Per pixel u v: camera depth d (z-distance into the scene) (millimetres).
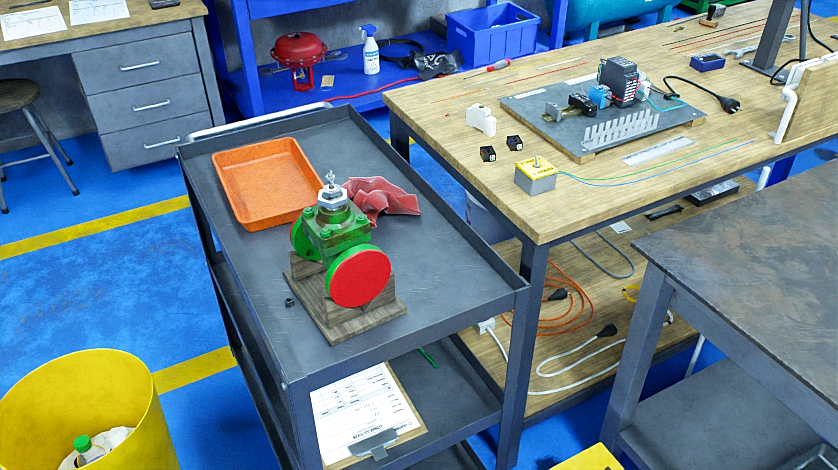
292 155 1584
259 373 1493
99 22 2469
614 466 1245
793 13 2170
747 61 1847
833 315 1165
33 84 2717
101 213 2777
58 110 3187
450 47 3613
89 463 1327
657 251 1309
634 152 1491
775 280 1238
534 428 1919
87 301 2357
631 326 1482
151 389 1583
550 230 1270
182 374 2089
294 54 3066
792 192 1465
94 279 2449
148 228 2692
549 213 1312
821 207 1419
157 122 2760
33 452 1555
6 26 2445
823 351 1100
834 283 1230
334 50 3664
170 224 2711
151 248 2590
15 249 2592
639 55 1915
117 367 1604
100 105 2611
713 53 1852
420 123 1607
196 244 2607
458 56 3462
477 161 1468
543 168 1351
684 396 1760
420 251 1302
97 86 2566
